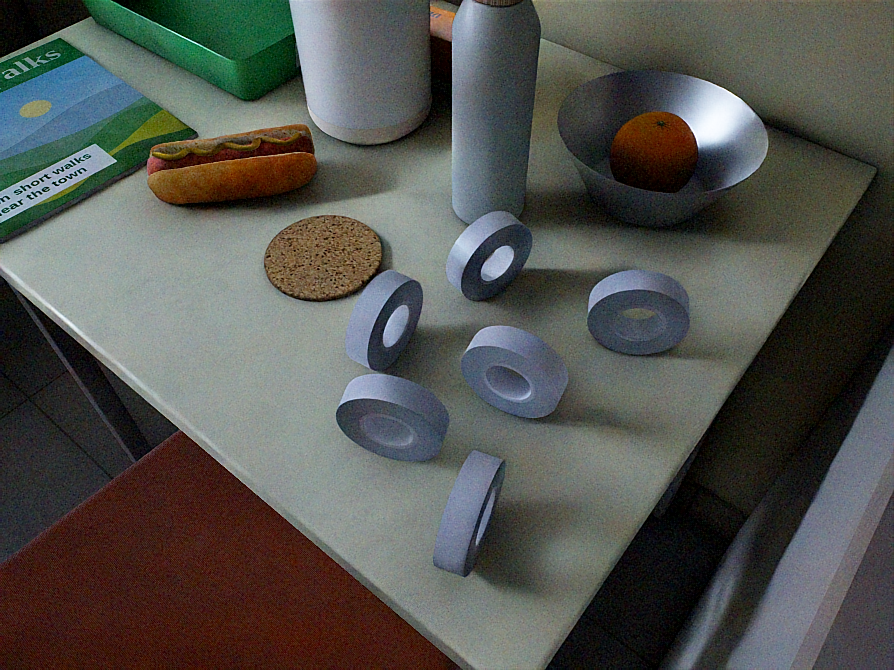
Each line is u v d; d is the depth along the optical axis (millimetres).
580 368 543
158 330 570
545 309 580
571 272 606
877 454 390
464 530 396
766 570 548
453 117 575
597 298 516
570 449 500
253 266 614
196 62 772
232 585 724
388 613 706
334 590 720
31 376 1458
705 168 670
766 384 963
